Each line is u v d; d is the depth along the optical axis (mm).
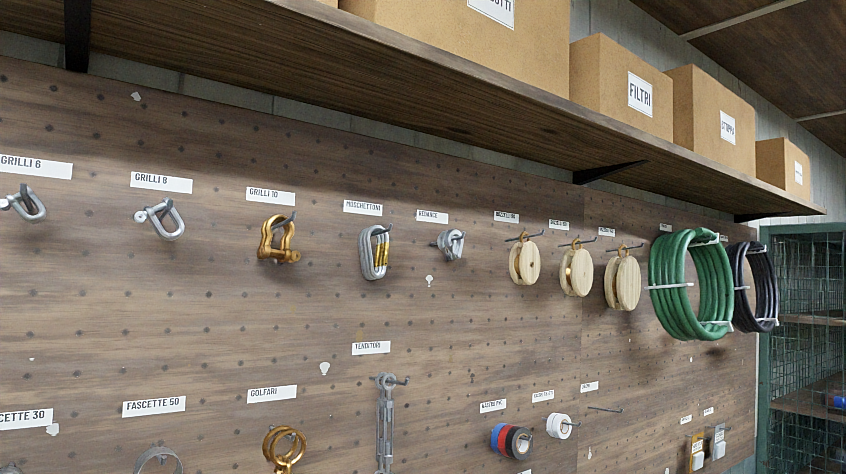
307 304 748
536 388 1066
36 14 512
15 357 530
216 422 662
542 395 1076
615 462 1250
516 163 1094
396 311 848
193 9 498
